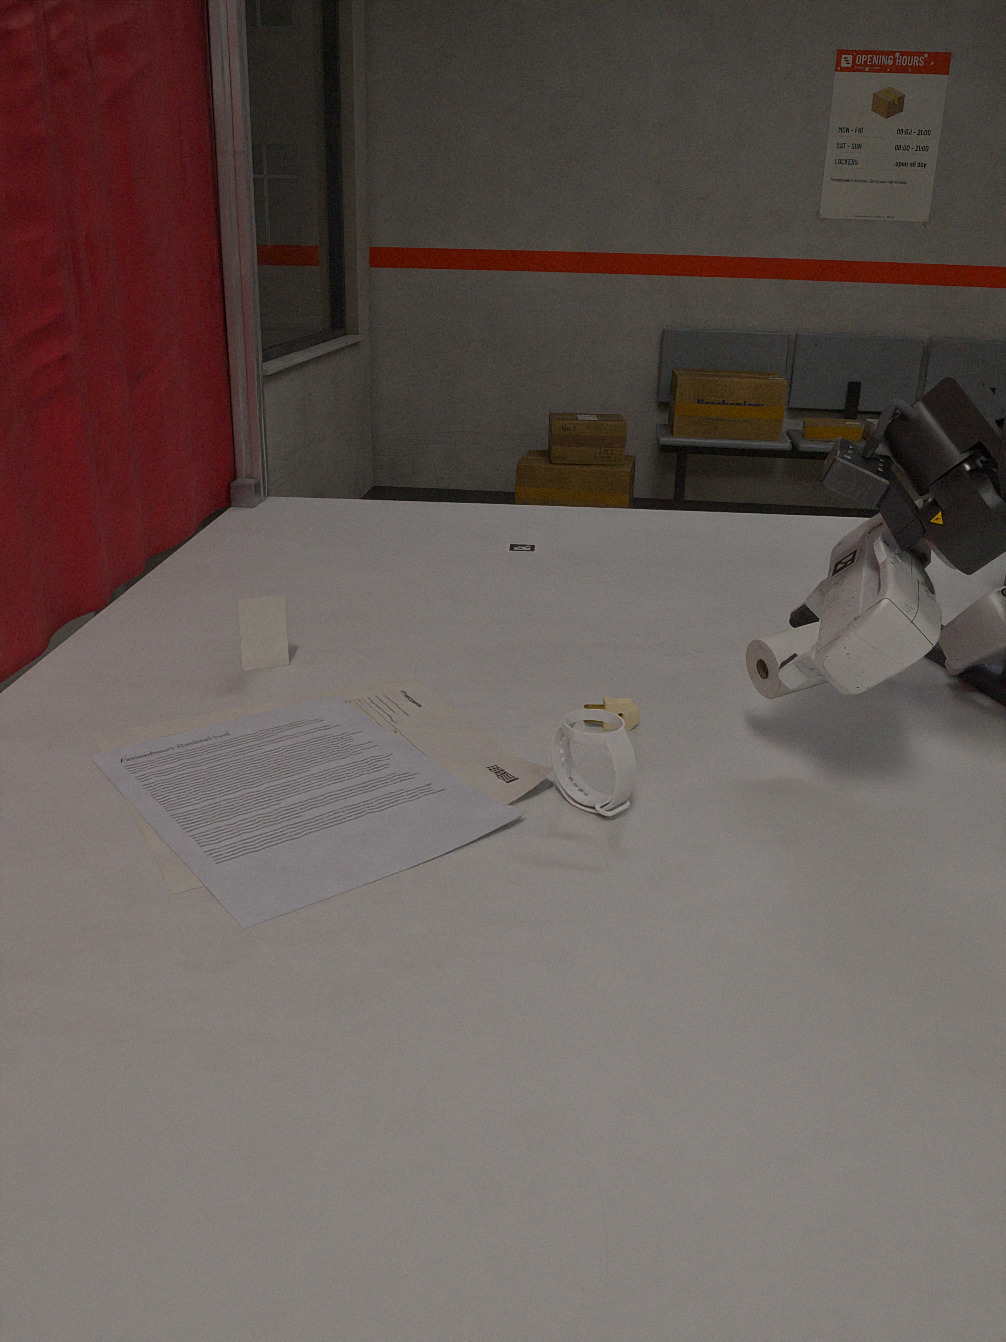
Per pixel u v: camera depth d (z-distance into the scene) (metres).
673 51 4.071
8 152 0.955
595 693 0.990
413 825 0.760
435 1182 0.473
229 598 1.221
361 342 4.421
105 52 1.142
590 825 0.768
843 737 0.914
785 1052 0.555
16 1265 0.427
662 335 4.422
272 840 0.736
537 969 0.615
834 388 4.419
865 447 0.755
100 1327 0.404
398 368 4.617
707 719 0.942
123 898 0.670
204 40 1.436
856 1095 0.527
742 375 4.246
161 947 0.625
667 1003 0.590
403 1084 0.528
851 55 4.012
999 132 4.052
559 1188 0.472
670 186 4.246
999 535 0.728
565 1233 0.450
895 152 4.115
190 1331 0.404
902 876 0.714
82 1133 0.493
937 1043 0.563
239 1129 0.499
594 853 0.733
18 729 0.891
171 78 1.331
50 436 1.068
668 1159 0.488
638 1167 0.484
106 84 1.152
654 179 4.243
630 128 4.185
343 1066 0.539
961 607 1.254
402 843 0.737
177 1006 0.577
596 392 4.568
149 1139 0.491
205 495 1.552
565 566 1.370
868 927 0.659
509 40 4.116
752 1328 0.411
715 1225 0.455
